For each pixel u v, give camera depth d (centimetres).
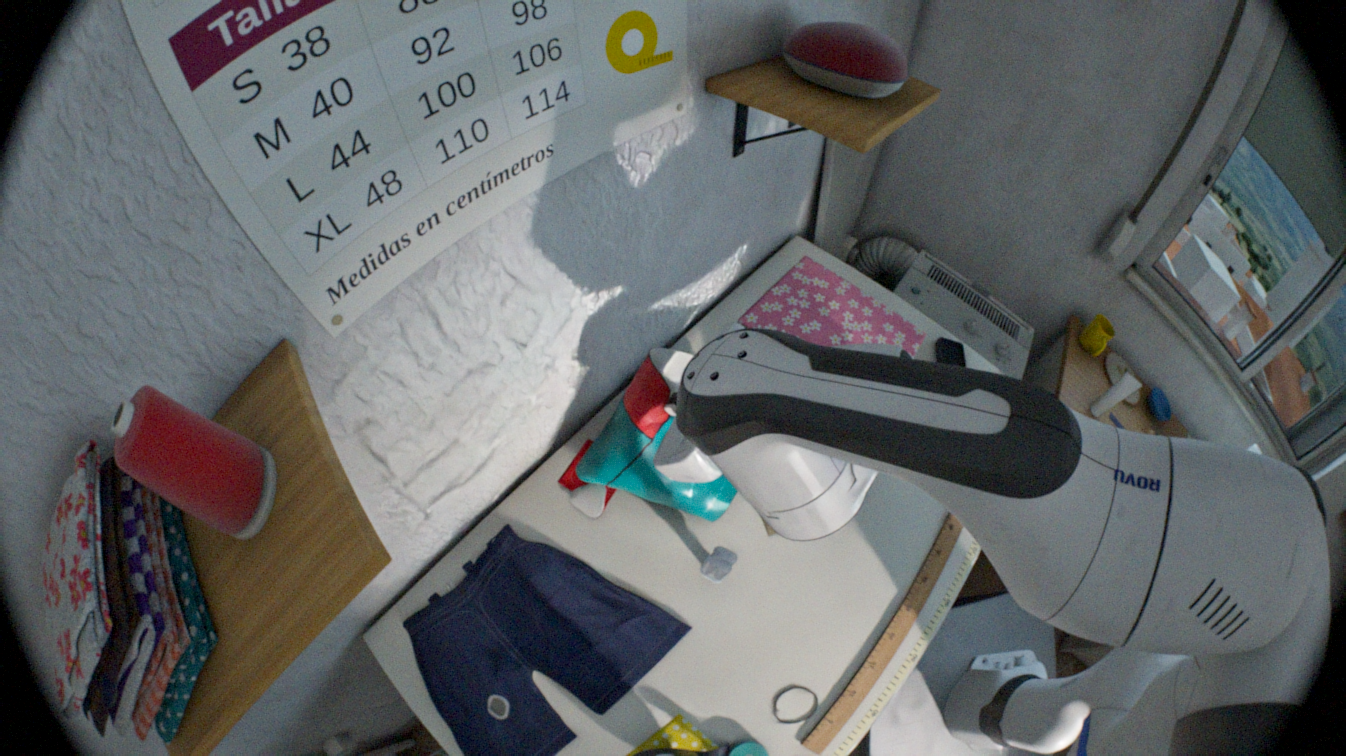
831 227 94.4
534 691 45.8
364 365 30.8
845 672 46.8
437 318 35.0
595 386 65.5
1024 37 54.3
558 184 36.7
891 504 59.4
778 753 41.2
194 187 12.1
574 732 43.3
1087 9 37.0
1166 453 10.1
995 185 87.8
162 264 12.2
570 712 44.8
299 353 24.7
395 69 18.7
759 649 49.5
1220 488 6.8
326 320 25.5
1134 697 17.1
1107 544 10.4
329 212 21.3
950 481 15.7
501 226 34.8
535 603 52.5
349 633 46.6
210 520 12.8
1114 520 10.5
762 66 43.6
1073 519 11.7
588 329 55.2
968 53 68.1
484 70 23.6
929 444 16.2
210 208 13.7
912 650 47.3
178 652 8.5
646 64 33.9
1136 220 59.0
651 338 70.4
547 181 35.3
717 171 54.8
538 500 61.0
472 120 25.8
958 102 79.9
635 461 55.2
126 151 6.7
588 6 25.3
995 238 98.0
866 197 123.5
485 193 31.1
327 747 53.6
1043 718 27.8
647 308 63.6
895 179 111.1
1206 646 5.1
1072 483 12.2
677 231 57.0
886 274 138.6
